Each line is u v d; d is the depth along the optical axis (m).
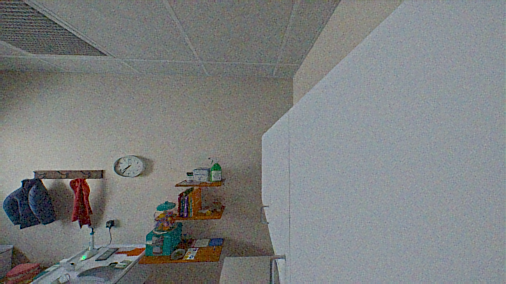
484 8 0.054
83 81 1.258
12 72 1.235
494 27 0.051
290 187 0.307
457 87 0.060
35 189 1.084
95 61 1.100
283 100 1.331
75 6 0.670
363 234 0.110
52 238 1.173
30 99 1.229
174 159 1.254
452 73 0.062
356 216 0.117
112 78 1.271
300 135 0.248
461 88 0.059
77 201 1.114
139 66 1.167
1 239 1.156
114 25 0.774
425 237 0.071
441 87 0.066
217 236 1.233
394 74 0.087
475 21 0.056
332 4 0.658
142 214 1.216
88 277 0.847
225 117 1.297
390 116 0.089
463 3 0.059
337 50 0.662
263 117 1.313
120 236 1.198
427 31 0.071
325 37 0.769
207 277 1.210
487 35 0.053
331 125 0.154
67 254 1.171
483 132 0.054
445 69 0.064
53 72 1.251
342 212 0.135
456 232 0.060
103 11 0.695
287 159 0.333
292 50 0.970
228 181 1.264
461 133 0.059
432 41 0.069
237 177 1.270
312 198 0.199
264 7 0.673
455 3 0.061
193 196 1.049
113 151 1.235
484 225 0.053
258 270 0.891
